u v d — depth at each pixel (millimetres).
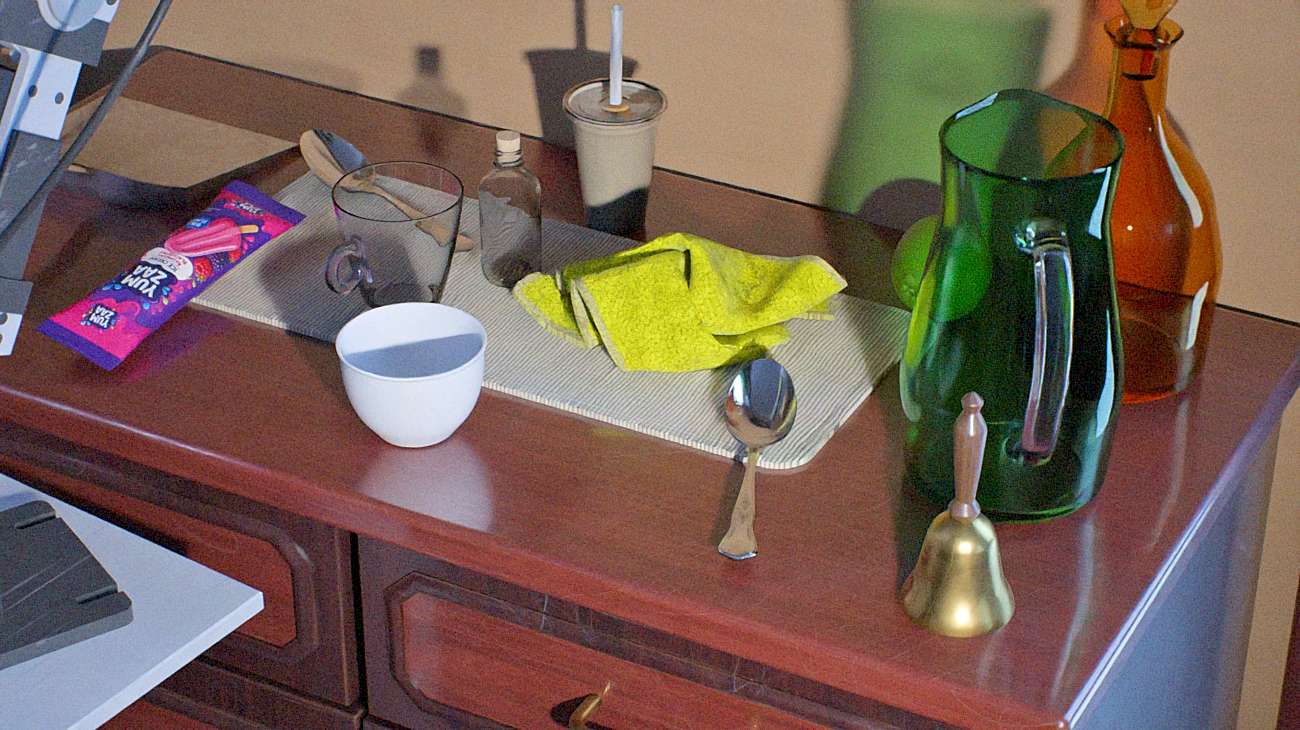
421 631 1590
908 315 1714
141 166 1895
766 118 1852
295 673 1663
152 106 1979
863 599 1461
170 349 1684
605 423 1612
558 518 1526
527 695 1572
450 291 1739
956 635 1432
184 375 1657
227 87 2008
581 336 1682
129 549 1541
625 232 1811
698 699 1508
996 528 1519
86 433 1627
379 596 1595
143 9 2081
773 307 1675
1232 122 1686
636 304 1639
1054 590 1468
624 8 1866
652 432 1599
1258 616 1848
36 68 1383
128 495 1655
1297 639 1829
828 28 1795
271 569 1628
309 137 1876
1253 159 1691
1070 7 1703
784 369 1611
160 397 1635
